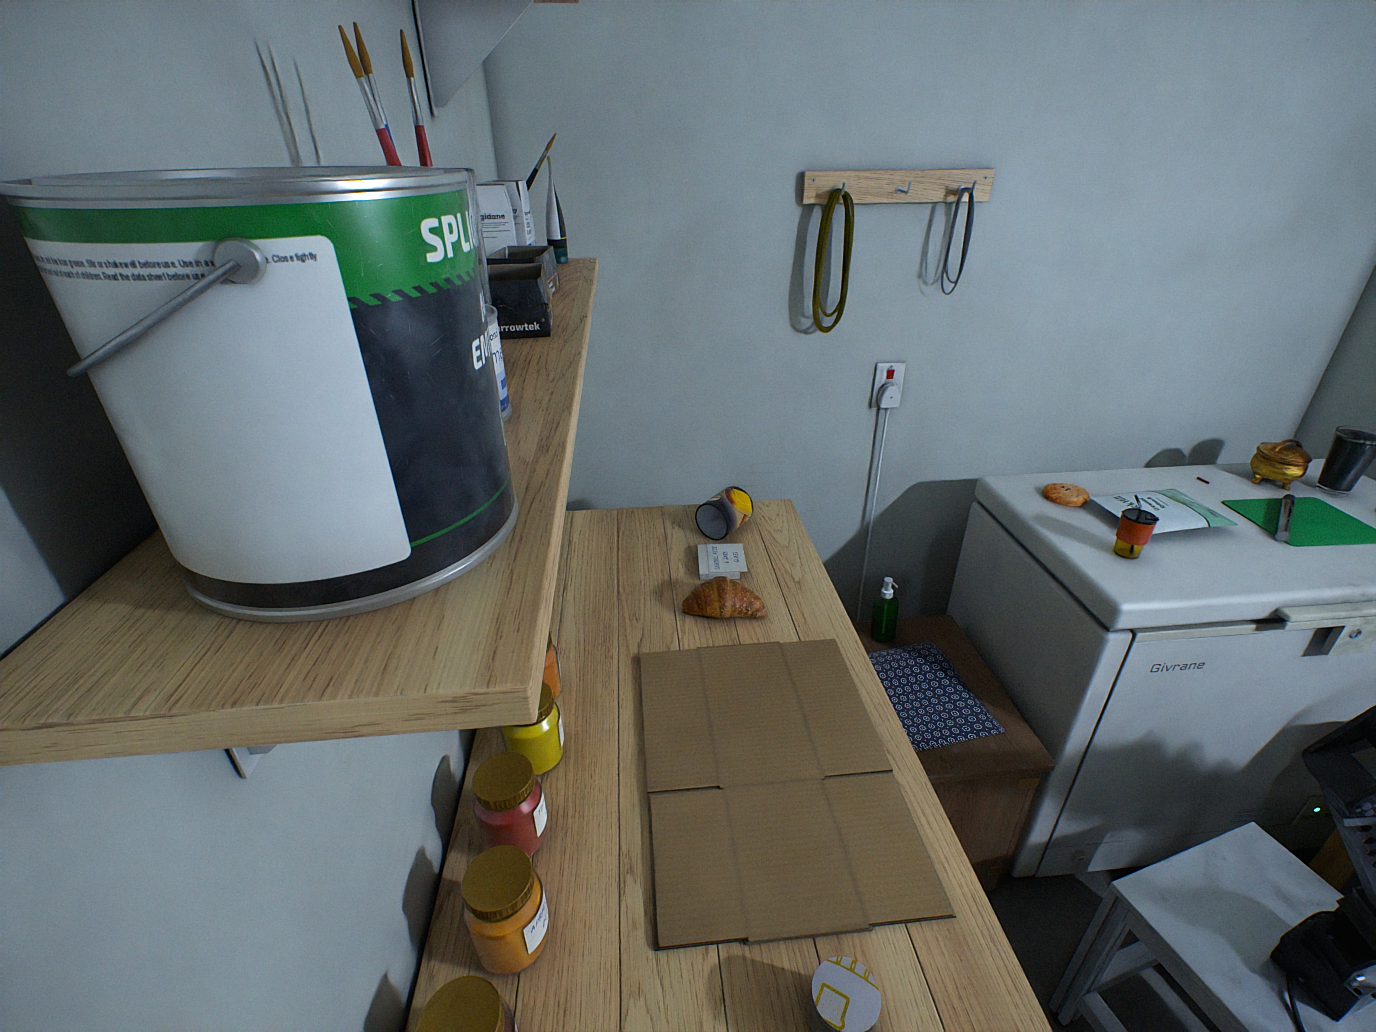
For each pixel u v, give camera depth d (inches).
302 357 8.60
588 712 36.71
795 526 54.28
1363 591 47.69
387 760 23.99
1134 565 50.36
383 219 8.64
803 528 53.99
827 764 33.18
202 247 7.71
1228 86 54.99
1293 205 60.37
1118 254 60.96
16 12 10.62
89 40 12.08
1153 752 54.52
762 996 24.45
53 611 10.69
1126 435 70.57
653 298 58.70
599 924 26.74
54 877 10.45
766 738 34.65
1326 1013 38.38
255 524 9.47
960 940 26.11
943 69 52.33
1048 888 62.65
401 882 24.68
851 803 31.21
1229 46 53.56
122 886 11.77
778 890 27.61
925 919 26.71
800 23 49.92
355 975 20.55
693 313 59.69
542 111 51.01
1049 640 54.06
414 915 25.81
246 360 8.39
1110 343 65.21
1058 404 67.93
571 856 29.30
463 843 29.88
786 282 59.18
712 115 52.28
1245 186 59.11
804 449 67.53
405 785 25.62
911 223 57.79
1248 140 57.23
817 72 51.57
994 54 52.18
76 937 10.78
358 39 17.39
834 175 54.61
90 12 12.14
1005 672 60.92
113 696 8.96
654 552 50.99
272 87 18.49
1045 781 55.69
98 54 12.27
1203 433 71.43
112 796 11.66
